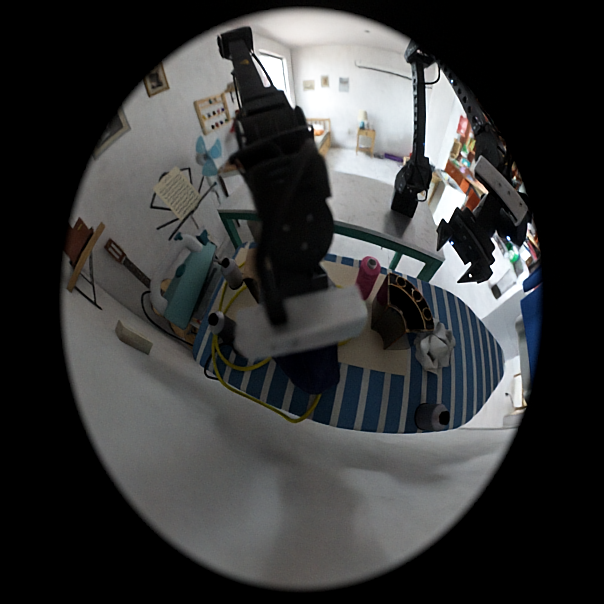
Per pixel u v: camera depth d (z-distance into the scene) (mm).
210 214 1450
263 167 77
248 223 1615
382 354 291
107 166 302
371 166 2584
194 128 860
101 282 475
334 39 991
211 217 1477
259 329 93
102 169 274
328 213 106
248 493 100
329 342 107
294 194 96
